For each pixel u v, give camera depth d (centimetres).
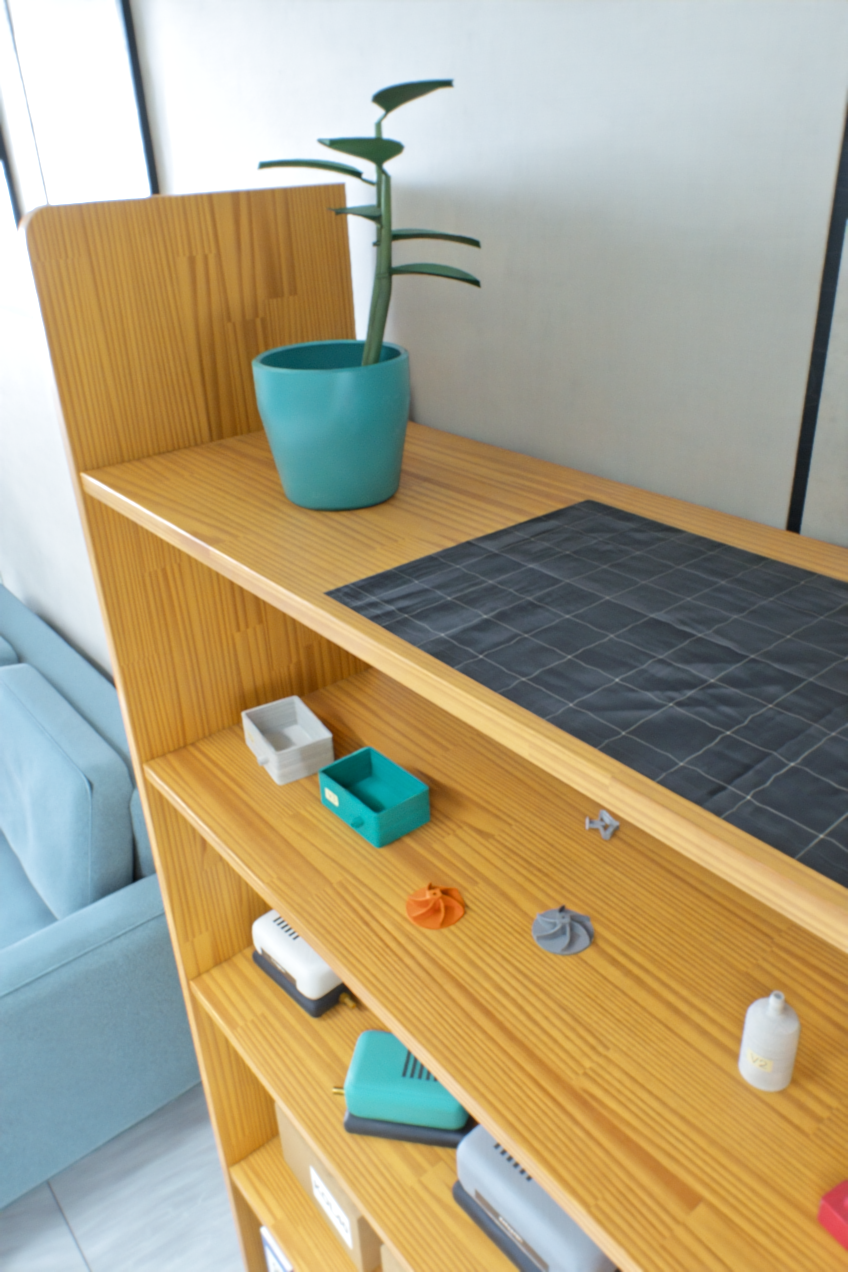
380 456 73.2
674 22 64.0
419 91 64.7
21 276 176.4
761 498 70.5
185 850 109.3
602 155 71.7
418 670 52.6
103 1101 169.8
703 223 67.0
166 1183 183.7
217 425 94.0
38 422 200.6
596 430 80.9
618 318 75.3
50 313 80.8
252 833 90.6
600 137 71.3
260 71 101.4
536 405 85.4
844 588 58.9
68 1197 182.1
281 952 110.7
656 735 45.5
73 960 157.5
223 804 94.7
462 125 81.6
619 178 71.2
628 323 74.7
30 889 194.0
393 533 70.3
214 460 88.4
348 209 73.8
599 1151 61.1
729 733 45.4
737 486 71.8
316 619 60.0
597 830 88.9
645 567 62.9
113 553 91.6
